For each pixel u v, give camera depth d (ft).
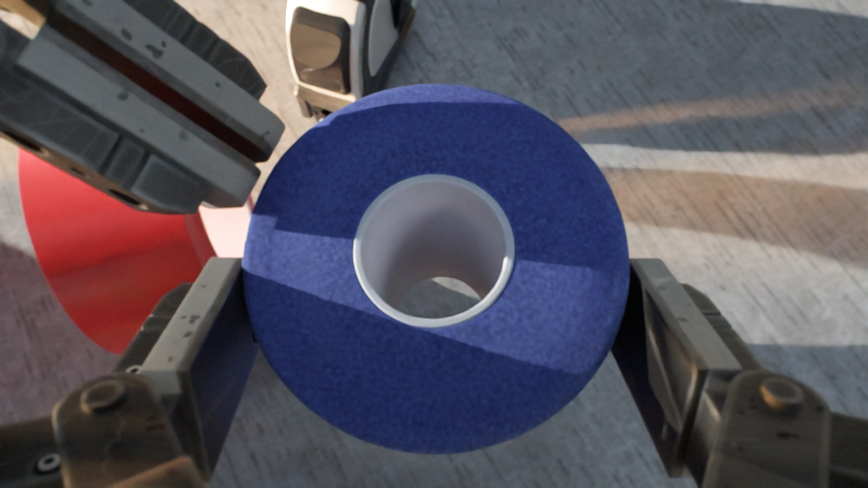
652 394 0.348
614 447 0.927
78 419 0.251
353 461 0.931
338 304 0.359
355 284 0.362
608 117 1.097
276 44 1.163
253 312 0.361
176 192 0.323
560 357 0.347
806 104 1.094
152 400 0.261
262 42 1.166
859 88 1.101
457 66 1.138
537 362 0.346
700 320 0.329
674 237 1.025
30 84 0.280
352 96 0.987
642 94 1.109
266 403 0.961
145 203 0.321
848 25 1.142
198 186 0.331
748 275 1.002
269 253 0.371
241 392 0.373
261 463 0.934
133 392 0.266
